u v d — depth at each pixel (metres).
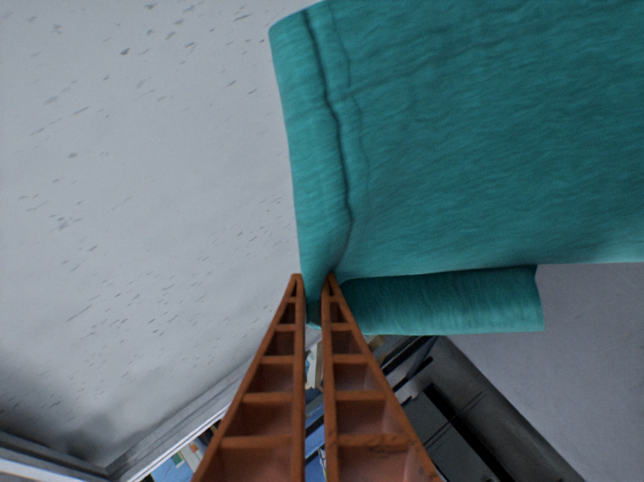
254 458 0.119
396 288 0.185
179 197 0.505
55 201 0.419
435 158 0.160
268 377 0.140
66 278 0.484
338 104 0.144
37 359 0.551
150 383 0.778
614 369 0.652
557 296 0.659
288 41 0.141
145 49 0.365
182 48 0.388
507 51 0.157
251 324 0.855
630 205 0.173
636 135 0.166
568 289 0.635
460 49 0.153
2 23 0.301
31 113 0.346
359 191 0.153
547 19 0.157
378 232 0.165
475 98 0.158
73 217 0.441
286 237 0.719
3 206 0.391
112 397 0.719
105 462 0.874
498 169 0.166
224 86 0.449
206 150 0.486
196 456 4.950
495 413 3.175
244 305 0.798
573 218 0.173
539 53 0.159
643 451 0.701
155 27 0.357
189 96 0.431
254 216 0.633
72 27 0.324
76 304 0.520
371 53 0.144
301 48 0.141
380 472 0.123
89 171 0.420
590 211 0.173
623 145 0.167
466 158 0.163
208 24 0.385
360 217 0.157
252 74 0.460
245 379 0.132
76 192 0.427
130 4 0.337
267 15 0.422
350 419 0.132
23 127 0.351
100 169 0.426
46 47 0.322
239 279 0.710
